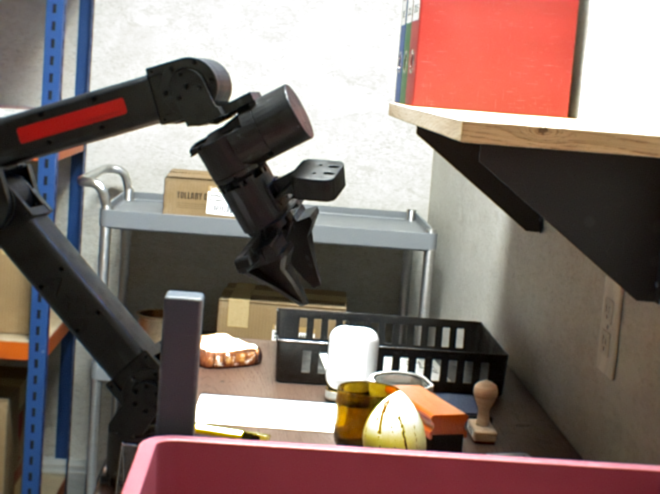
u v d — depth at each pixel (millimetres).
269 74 3256
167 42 3234
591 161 1319
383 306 3345
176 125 3261
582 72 1750
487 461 976
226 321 2942
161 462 958
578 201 1323
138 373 1315
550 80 1743
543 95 1745
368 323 2099
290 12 3239
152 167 3271
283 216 1299
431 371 1858
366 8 3247
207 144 1277
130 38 3228
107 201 2790
